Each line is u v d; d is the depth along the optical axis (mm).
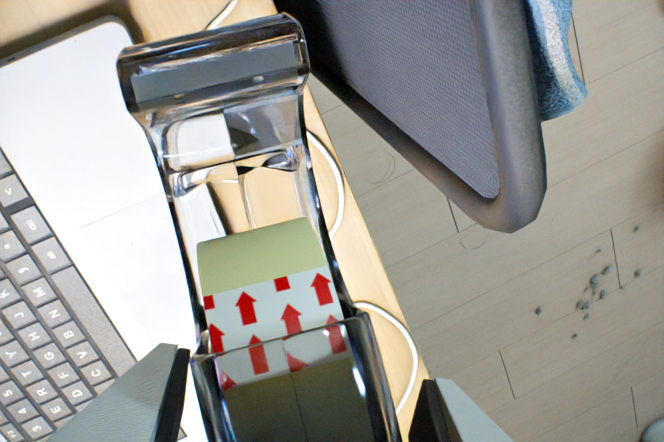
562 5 295
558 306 1720
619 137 1523
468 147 389
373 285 562
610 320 1801
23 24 399
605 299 1757
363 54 478
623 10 1374
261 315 109
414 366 610
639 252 1712
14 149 414
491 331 1694
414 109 438
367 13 437
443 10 342
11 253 443
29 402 500
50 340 483
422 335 1636
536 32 317
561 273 1669
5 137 409
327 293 111
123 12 412
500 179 355
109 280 474
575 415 1951
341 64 534
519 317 1699
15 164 419
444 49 361
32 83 399
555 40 315
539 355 1786
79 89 409
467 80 353
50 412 510
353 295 561
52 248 449
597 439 2039
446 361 1699
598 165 1544
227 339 107
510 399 1836
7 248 441
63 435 90
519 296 1665
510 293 1652
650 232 1691
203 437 565
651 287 1787
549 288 1681
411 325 1611
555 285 1682
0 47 401
